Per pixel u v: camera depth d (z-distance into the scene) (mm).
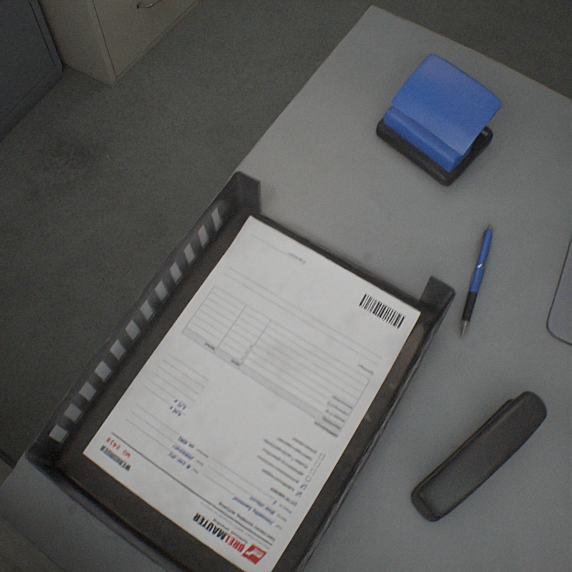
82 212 1538
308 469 536
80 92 1727
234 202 634
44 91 1715
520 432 493
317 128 710
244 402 564
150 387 570
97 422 555
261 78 1735
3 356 1365
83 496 498
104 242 1498
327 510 519
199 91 1715
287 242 630
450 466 493
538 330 597
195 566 499
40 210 1543
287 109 724
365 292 606
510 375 577
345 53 767
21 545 690
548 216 657
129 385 572
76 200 1555
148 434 550
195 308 605
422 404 566
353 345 587
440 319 534
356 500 528
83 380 518
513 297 613
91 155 1620
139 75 1751
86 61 1688
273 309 604
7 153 1632
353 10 1873
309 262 621
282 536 510
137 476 533
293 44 1799
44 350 1372
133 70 1761
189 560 501
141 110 1688
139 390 569
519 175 682
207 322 599
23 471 537
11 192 1571
